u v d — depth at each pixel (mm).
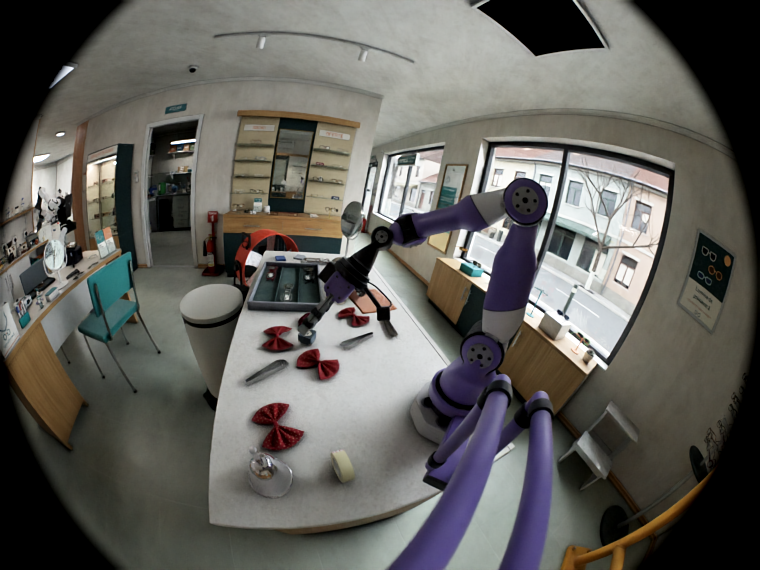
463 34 751
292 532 403
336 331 636
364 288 387
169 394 909
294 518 190
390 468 303
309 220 2468
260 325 578
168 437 673
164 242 3047
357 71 1627
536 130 1476
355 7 628
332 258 1194
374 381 492
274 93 1831
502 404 125
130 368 872
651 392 560
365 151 2587
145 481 366
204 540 299
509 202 242
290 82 1818
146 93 947
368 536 584
